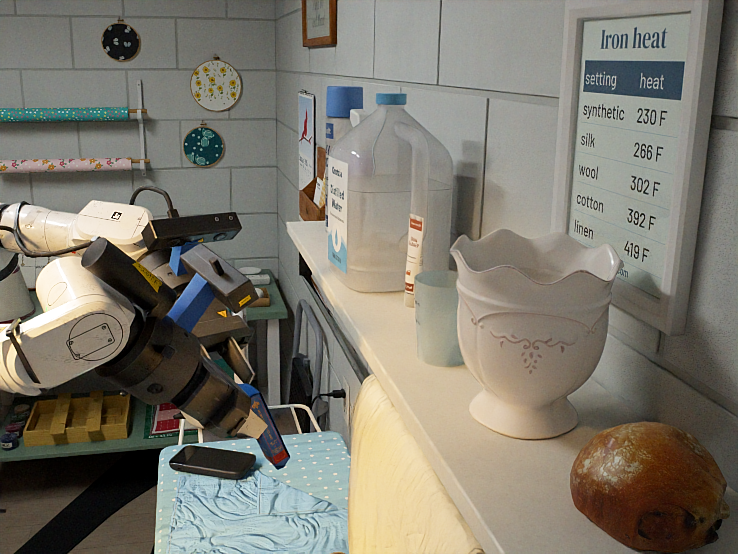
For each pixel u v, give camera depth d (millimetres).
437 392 688
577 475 497
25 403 3108
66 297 671
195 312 770
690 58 531
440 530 607
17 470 3036
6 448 2721
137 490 2913
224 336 929
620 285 648
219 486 1350
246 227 3234
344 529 1232
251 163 3163
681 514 450
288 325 3066
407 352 782
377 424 795
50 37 2843
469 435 608
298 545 1189
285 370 3243
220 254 3240
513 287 556
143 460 3132
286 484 1366
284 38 2781
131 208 988
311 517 1265
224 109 3066
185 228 894
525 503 514
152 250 979
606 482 471
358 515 836
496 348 577
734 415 535
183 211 3151
